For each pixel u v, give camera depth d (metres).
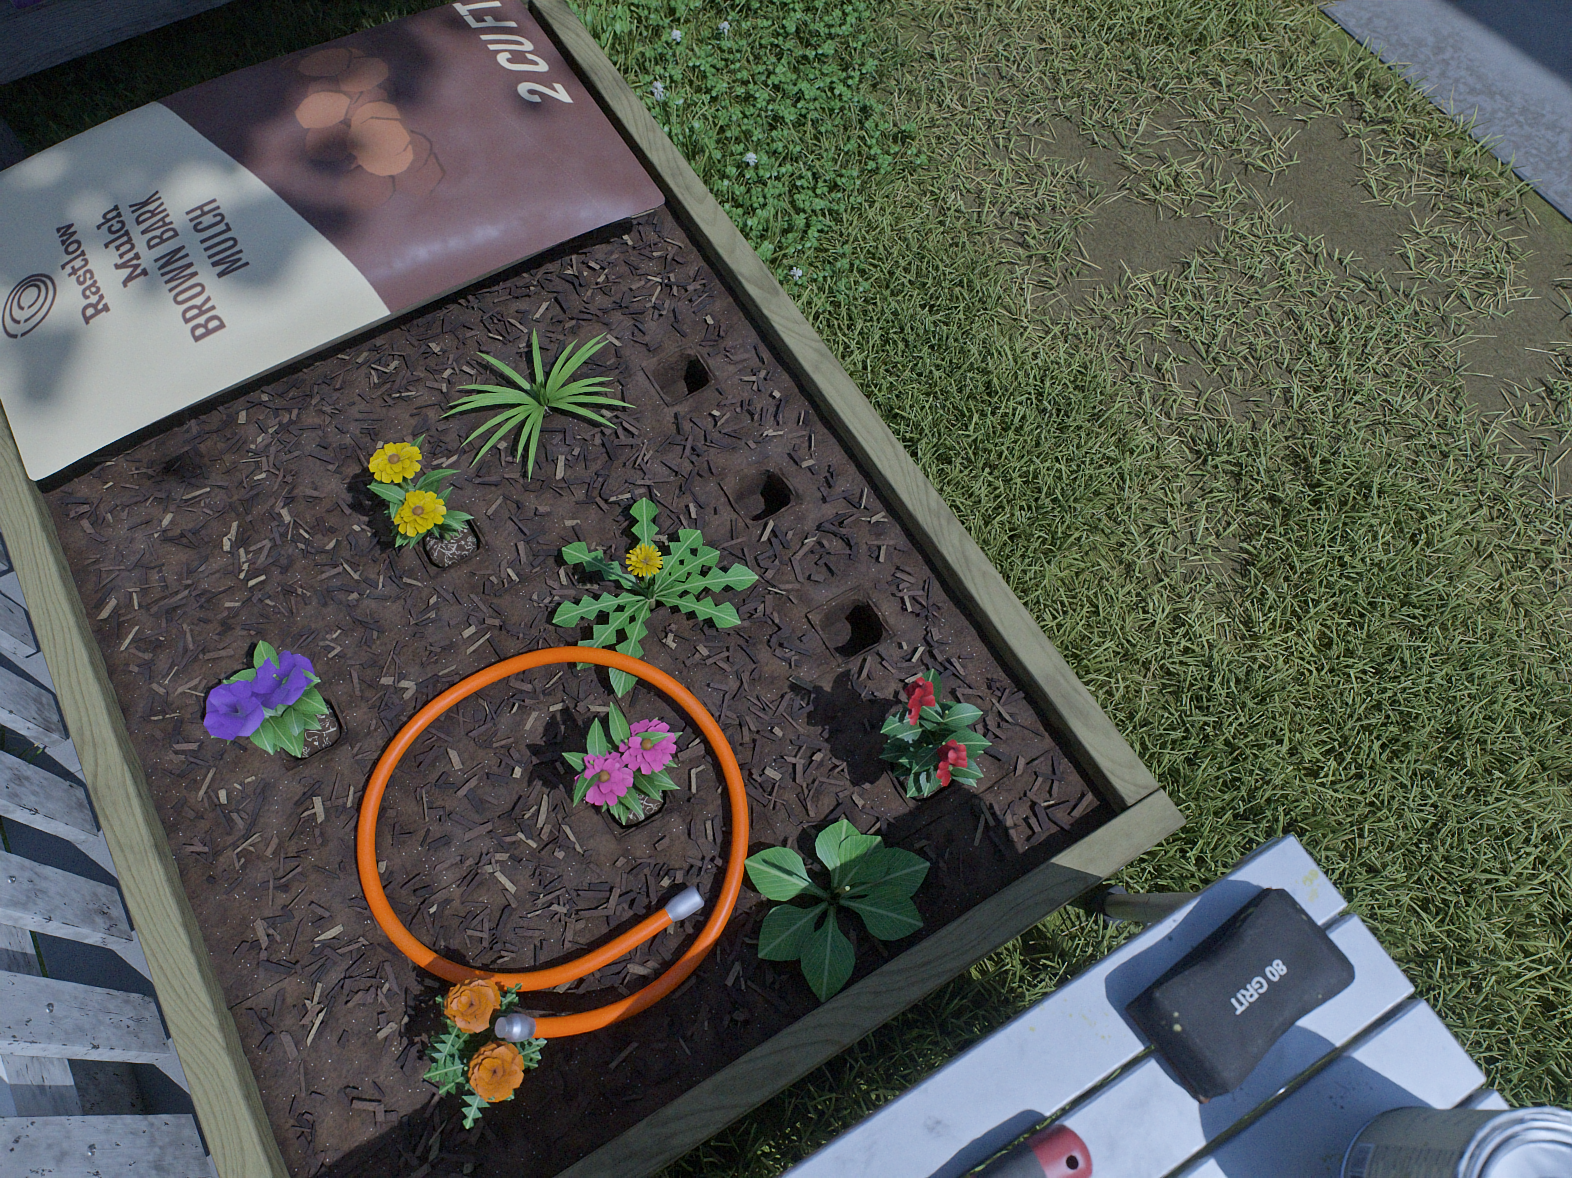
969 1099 0.663
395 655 1.094
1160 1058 0.672
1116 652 1.319
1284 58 1.728
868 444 1.167
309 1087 0.934
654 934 0.970
